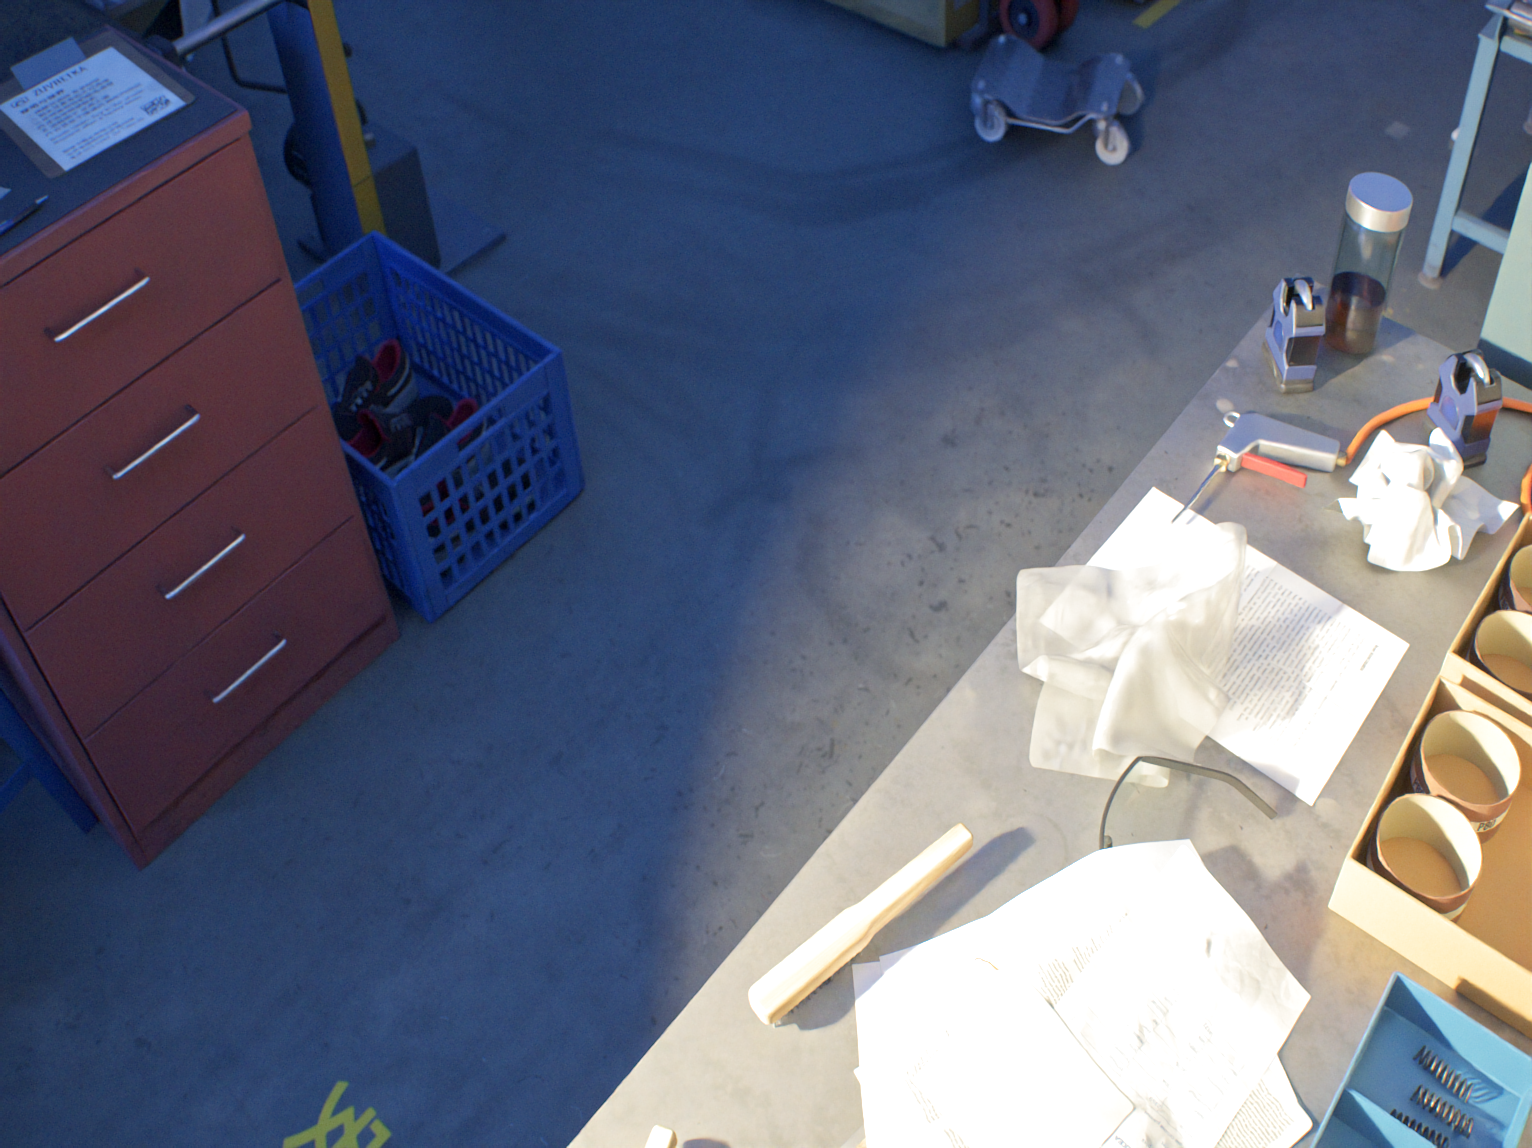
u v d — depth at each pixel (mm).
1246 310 3035
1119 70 3448
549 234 3198
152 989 1986
